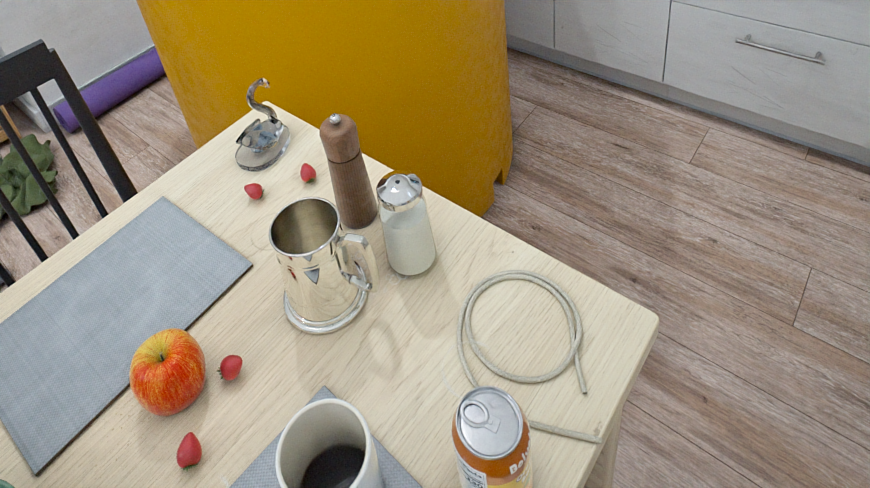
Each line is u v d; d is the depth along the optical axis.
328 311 0.707
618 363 0.639
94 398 0.681
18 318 0.783
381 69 1.311
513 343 0.672
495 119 1.649
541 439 0.590
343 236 0.682
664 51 1.859
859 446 1.152
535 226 1.669
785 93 1.671
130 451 0.634
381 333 0.704
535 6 2.112
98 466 0.626
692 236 1.575
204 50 1.311
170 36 1.359
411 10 1.280
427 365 0.665
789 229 1.553
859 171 1.671
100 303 0.785
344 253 0.704
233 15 1.226
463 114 1.503
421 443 0.602
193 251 0.834
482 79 1.529
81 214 1.949
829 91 1.591
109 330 0.750
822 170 1.691
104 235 0.889
